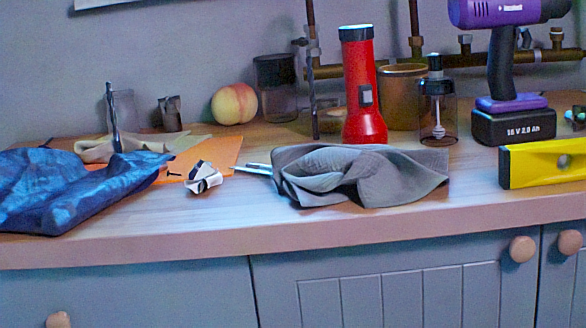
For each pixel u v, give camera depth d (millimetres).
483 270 753
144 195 842
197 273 754
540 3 844
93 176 922
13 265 721
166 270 753
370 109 909
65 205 727
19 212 737
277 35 1196
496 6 835
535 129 887
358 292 761
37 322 779
